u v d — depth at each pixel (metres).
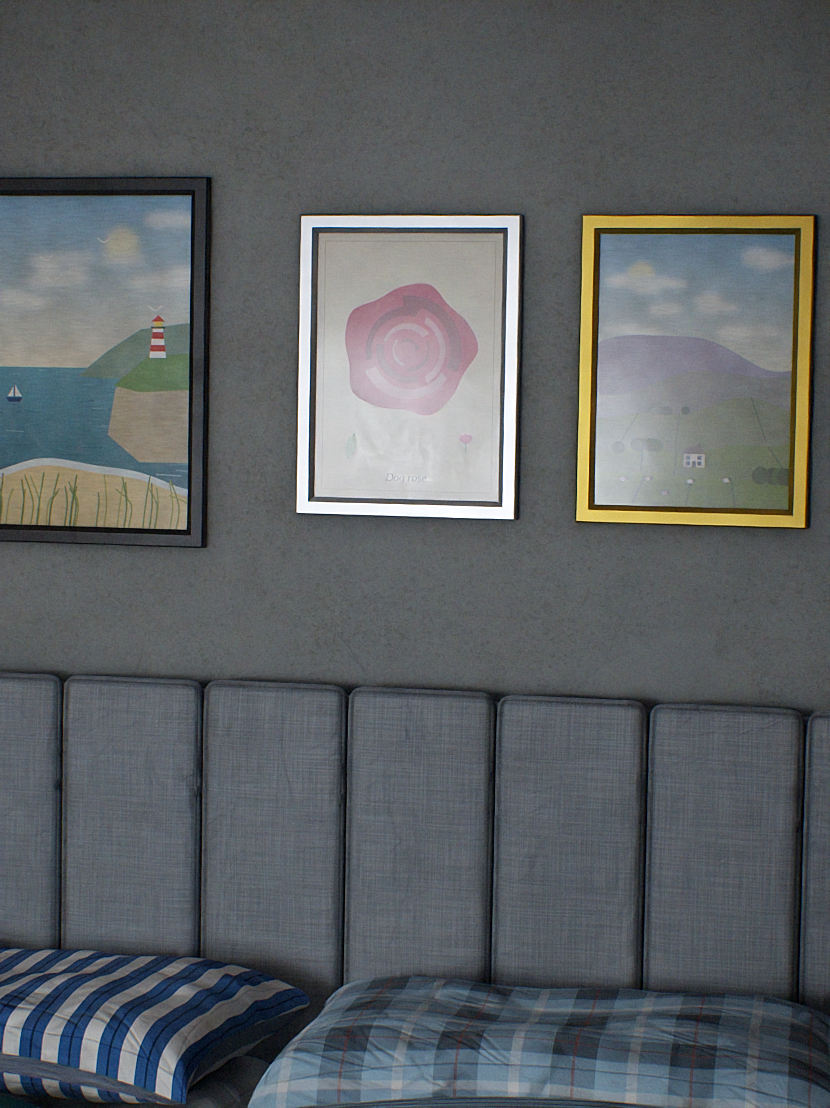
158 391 3.371
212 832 3.317
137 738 3.335
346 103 3.297
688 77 3.191
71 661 3.431
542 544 3.269
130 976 3.020
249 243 3.339
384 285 3.290
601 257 3.221
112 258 3.375
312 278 3.306
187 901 3.332
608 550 3.249
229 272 3.347
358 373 3.305
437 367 3.279
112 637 3.416
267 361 3.342
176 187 3.341
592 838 3.193
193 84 3.344
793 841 3.143
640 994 3.009
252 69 3.324
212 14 3.333
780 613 3.202
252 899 3.311
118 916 3.353
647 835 3.187
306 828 3.282
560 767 3.198
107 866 3.354
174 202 3.350
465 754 3.229
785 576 3.198
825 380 3.172
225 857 3.312
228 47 3.330
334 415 3.315
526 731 3.210
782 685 3.207
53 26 3.385
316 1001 3.299
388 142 3.287
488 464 3.271
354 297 3.300
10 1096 2.928
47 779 3.370
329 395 3.315
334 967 3.294
